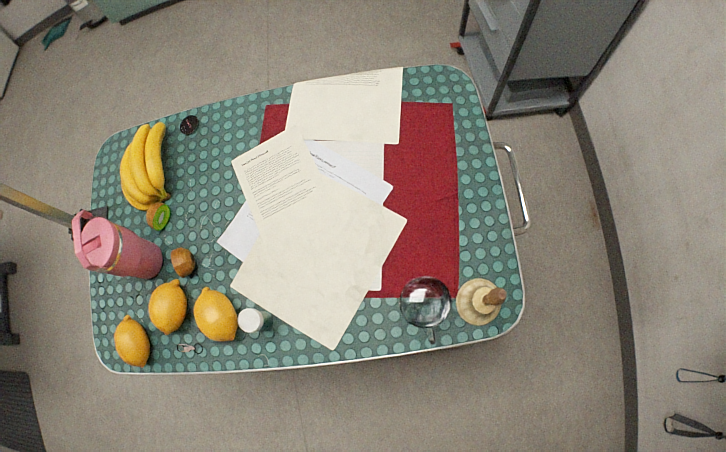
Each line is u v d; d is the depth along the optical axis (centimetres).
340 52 174.0
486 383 142.7
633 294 131.9
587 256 150.5
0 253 163.6
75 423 142.8
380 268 72.8
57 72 187.7
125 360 65.3
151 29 186.4
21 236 164.7
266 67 174.3
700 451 80.3
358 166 76.6
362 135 77.9
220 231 75.6
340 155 77.3
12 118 184.3
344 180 76.1
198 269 74.3
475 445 137.7
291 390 145.2
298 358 70.2
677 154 95.0
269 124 79.7
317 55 174.2
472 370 144.0
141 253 65.3
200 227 76.0
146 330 72.1
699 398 86.7
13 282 159.3
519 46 109.9
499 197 74.6
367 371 145.8
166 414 144.0
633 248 129.8
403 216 74.6
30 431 140.2
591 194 155.7
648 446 113.8
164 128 76.5
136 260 63.8
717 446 72.0
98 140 172.6
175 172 78.7
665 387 107.8
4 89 189.6
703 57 70.8
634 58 104.6
